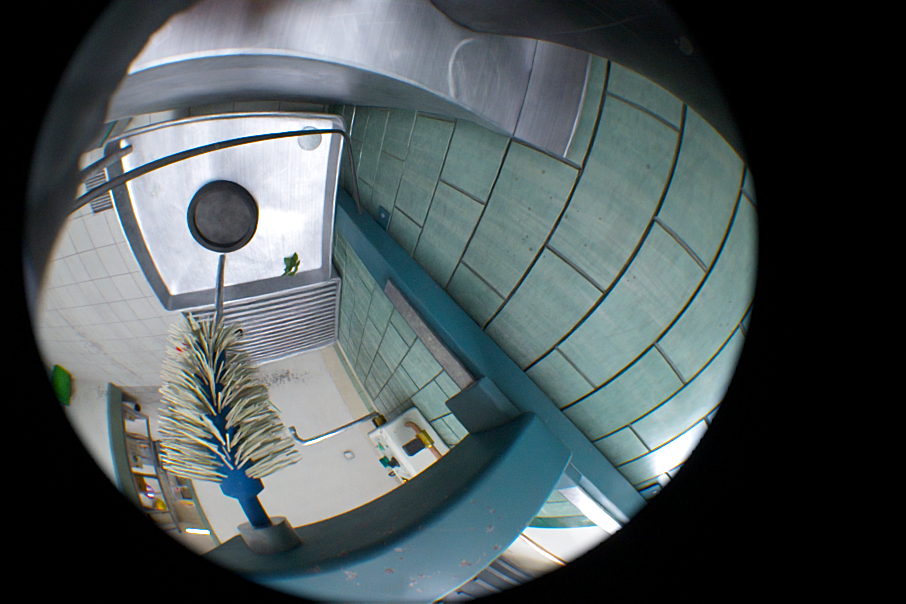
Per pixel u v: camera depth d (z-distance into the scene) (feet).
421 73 0.351
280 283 2.008
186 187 1.077
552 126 0.508
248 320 2.190
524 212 0.726
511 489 0.211
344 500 2.294
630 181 0.342
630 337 0.342
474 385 0.633
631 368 0.304
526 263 0.744
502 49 0.388
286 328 2.715
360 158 1.817
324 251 2.164
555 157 0.577
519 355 0.776
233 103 1.809
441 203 1.105
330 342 3.501
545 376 0.647
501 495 0.201
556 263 0.630
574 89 0.387
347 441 3.941
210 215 1.292
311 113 1.199
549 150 0.545
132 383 1.920
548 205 0.634
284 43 0.199
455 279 1.095
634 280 0.356
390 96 0.679
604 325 0.448
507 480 0.242
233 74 0.323
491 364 0.744
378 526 0.175
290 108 2.313
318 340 3.338
